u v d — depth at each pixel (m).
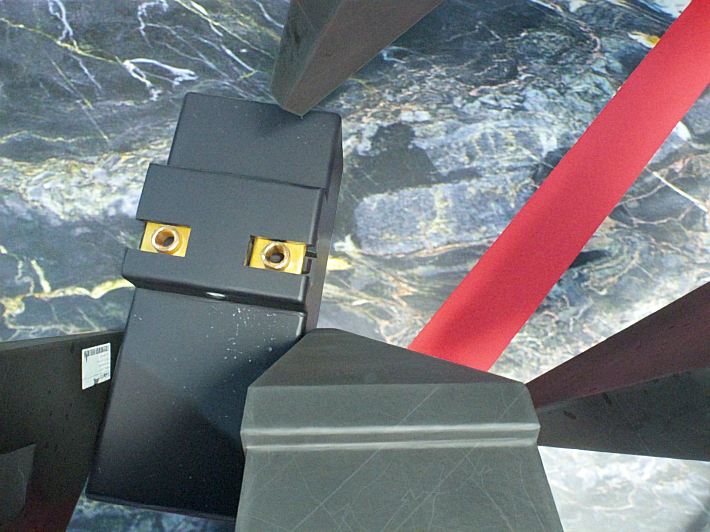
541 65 0.202
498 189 0.190
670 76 0.203
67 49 0.198
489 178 0.190
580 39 0.206
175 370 0.126
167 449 0.121
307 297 0.125
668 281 0.183
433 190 0.189
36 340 0.112
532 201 0.189
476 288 0.180
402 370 0.062
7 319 0.173
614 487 0.166
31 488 0.098
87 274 0.177
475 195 0.189
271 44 0.201
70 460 0.112
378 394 0.051
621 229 0.187
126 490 0.119
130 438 0.122
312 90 0.121
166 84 0.195
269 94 0.196
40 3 0.202
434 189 0.189
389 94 0.197
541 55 0.203
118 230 0.181
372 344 0.093
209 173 0.128
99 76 0.195
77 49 0.198
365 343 0.095
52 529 0.104
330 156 0.140
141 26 0.201
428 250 0.183
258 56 0.199
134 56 0.198
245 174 0.138
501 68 0.201
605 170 0.192
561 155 0.194
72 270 0.178
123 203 0.184
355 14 0.102
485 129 0.195
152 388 0.124
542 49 0.204
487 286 0.181
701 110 0.200
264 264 0.125
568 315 0.179
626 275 0.183
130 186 0.185
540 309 0.180
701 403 0.078
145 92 0.194
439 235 0.185
